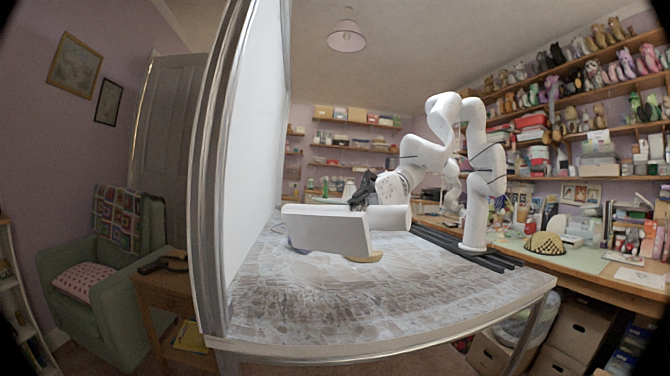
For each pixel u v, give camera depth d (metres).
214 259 0.270
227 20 0.276
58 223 0.552
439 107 0.641
